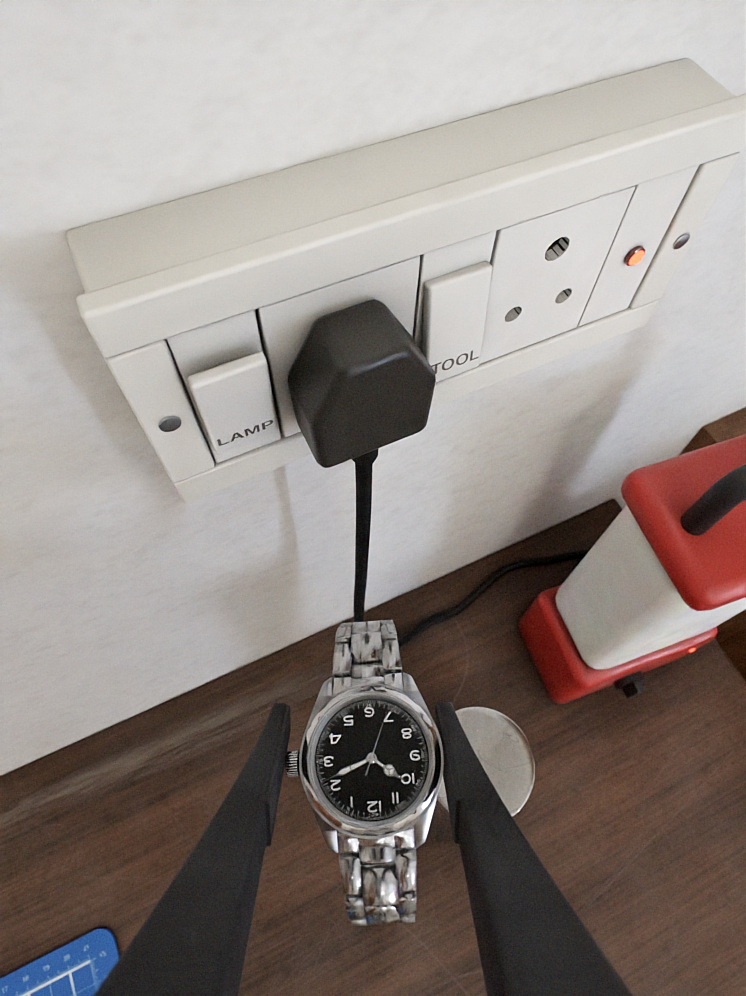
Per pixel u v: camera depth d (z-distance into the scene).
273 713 0.179
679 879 0.428
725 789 0.455
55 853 0.428
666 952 0.409
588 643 0.395
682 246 0.210
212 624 0.391
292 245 0.142
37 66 0.119
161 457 0.182
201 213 0.149
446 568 0.515
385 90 0.153
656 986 0.401
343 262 0.151
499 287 0.187
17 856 0.426
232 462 0.200
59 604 0.288
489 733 0.299
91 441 0.209
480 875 0.123
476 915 0.123
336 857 0.430
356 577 0.297
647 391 0.390
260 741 0.165
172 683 0.450
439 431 0.312
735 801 0.451
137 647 0.369
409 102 0.159
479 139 0.164
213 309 0.145
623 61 0.177
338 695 0.174
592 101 0.173
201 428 0.190
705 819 0.445
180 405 0.167
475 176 0.154
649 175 0.174
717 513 0.256
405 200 0.150
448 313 0.180
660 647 0.405
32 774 0.450
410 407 0.179
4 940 0.405
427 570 0.496
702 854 0.435
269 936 0.409
